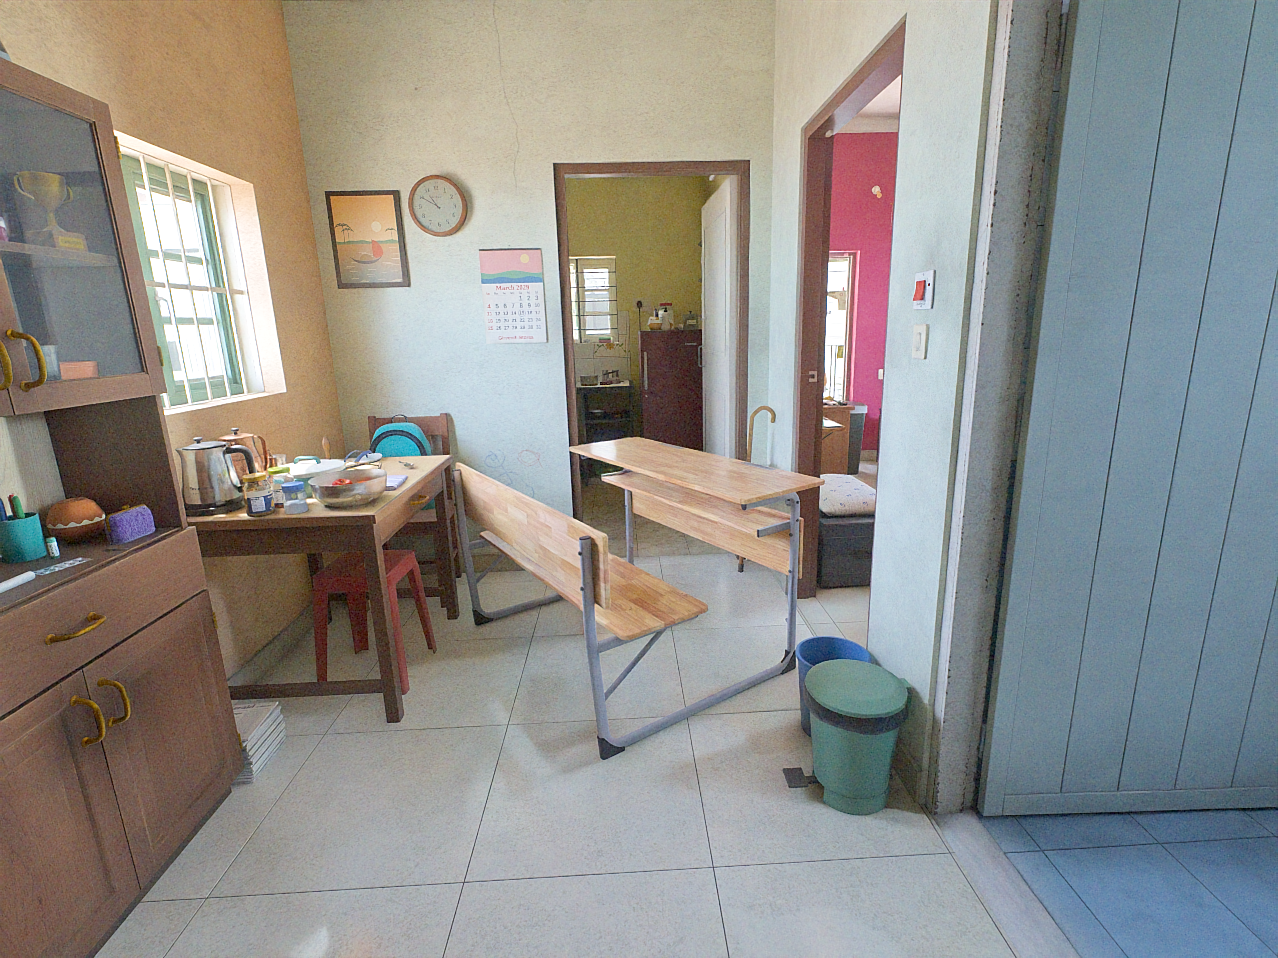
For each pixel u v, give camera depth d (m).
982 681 1.549
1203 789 1.591
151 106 1.924
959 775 1.596
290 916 1.395
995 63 1.249
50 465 1.521
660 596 2.041
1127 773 1.579
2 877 1.088
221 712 1.681
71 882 1.220
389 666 2.030
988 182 1.287
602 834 1.598
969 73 1.314
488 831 1.617
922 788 1.659
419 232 2.957
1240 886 1.405
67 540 1.473
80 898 1.238
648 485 2.792
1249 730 1.553
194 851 1.580
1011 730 1.541
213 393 2.410
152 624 1.451
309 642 2.640
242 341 2.584
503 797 1.734
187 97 2.089
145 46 1.908
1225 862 1.468
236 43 2.375
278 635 2.500
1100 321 1.317
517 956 1.293
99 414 1.515
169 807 1.483
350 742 1.985
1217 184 1.256
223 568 2.187
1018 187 1.270
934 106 1.461
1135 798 1.592
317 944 1.330
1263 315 1.317
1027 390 1.364
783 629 2.641
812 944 1.301
